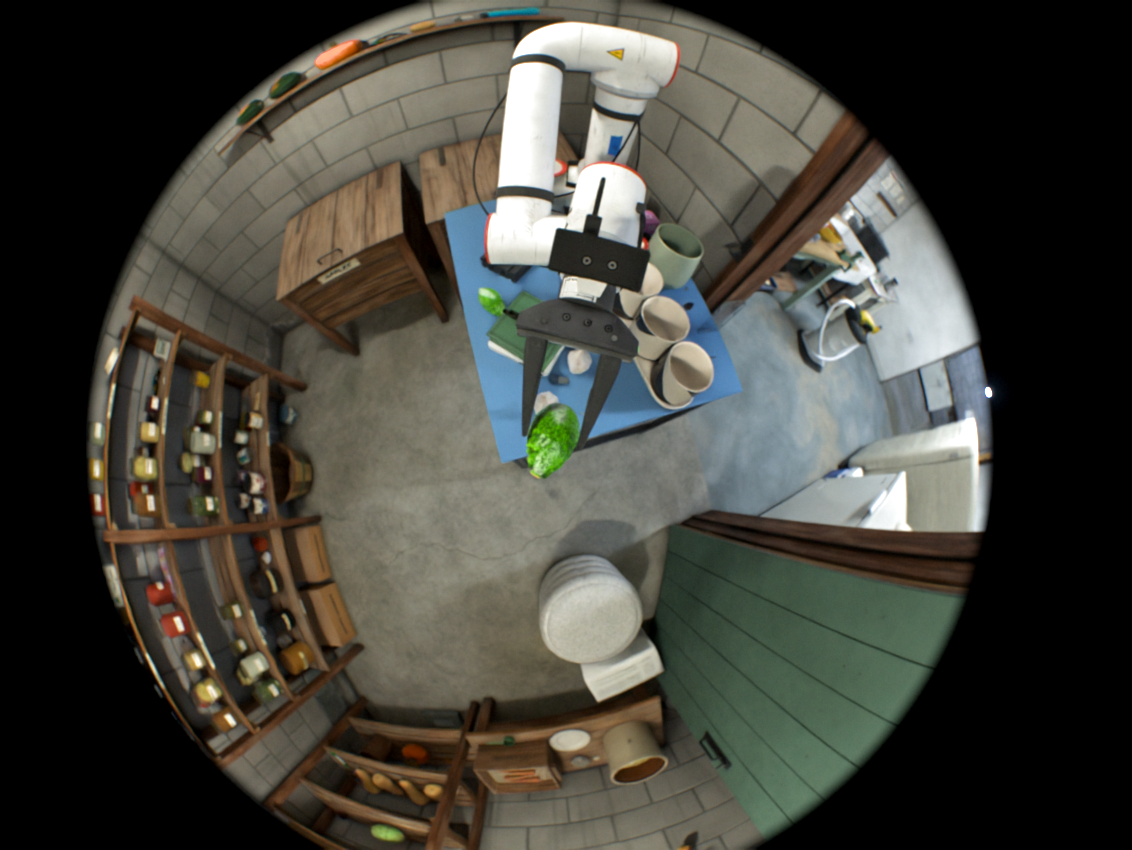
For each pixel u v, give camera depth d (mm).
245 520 1021
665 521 1466
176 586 311
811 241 751
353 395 1533
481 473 1489
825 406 1560
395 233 830
